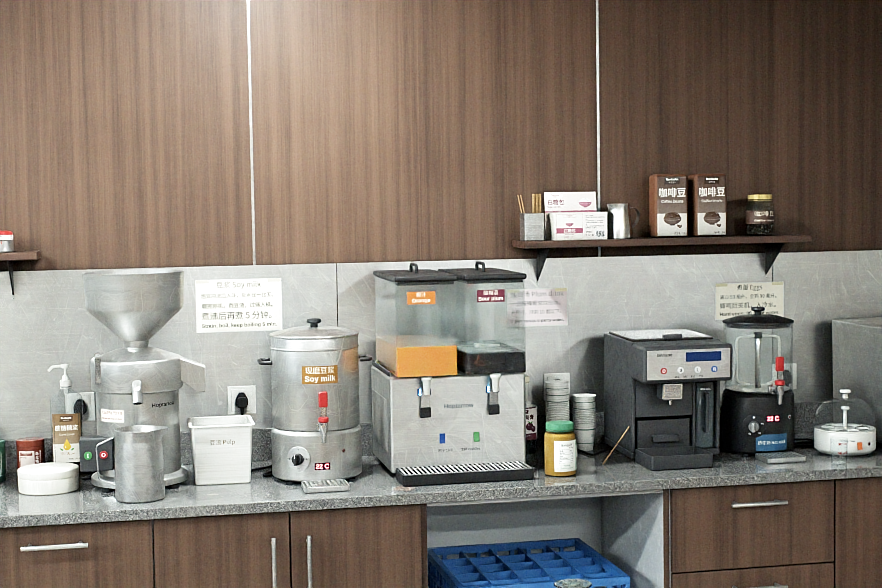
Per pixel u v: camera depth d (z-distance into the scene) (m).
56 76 4.337
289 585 3.949
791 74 4.808
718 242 4.610
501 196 4.635
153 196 4.416
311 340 4.082
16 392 4.362
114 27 4.362
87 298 4.063
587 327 4.711
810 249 4.861
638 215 4.653
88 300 4.058
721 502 4.188
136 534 3.857
